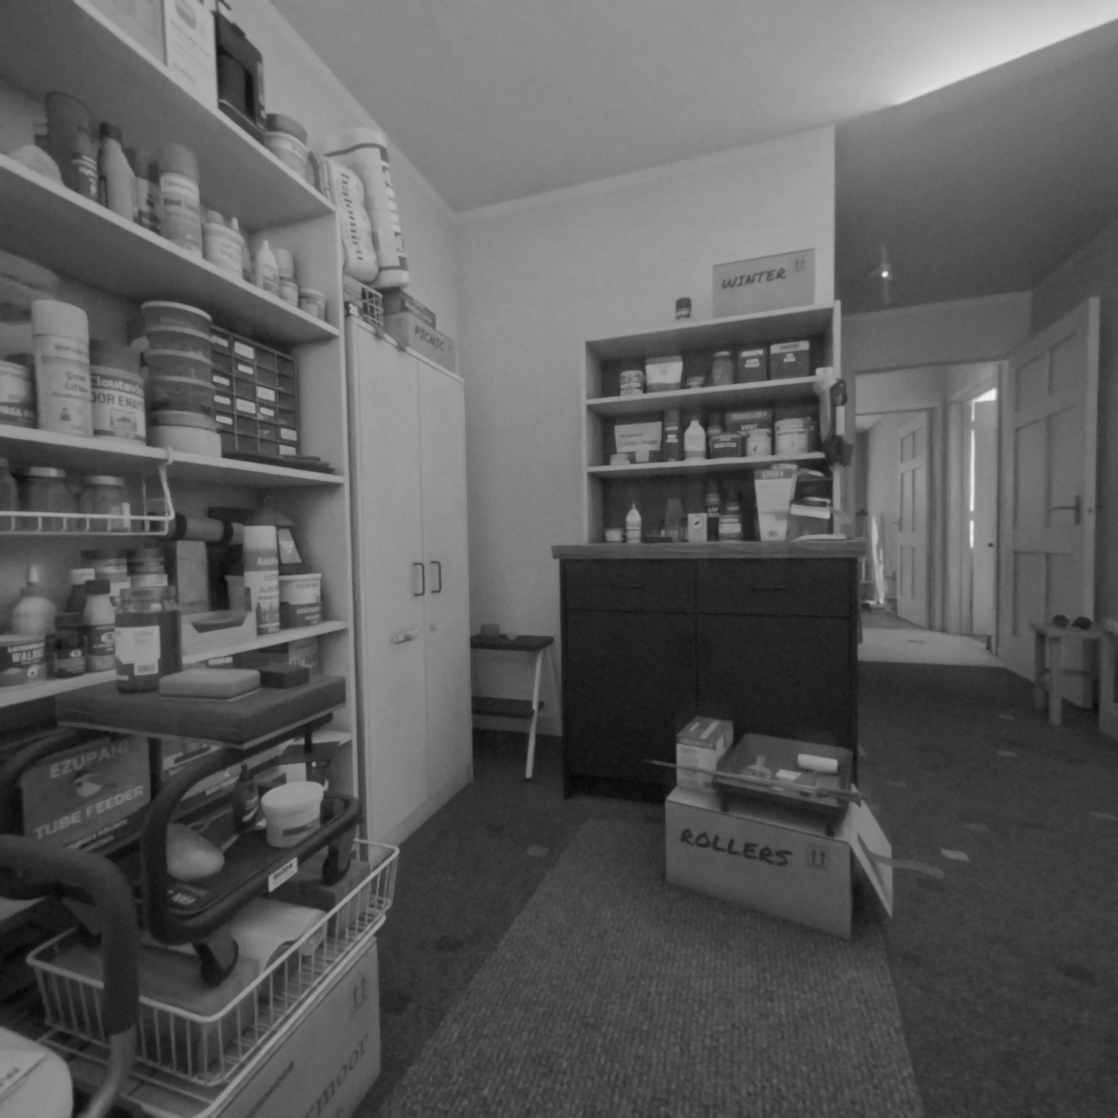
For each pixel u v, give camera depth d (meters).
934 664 3.825
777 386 1.947
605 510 2.411
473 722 2.682
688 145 2.187
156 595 0.813
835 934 1.241
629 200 2.346
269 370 1.383
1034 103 2.019
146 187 1.057
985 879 1.444
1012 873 1.468
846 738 1.628
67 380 0.851
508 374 2.553
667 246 2.304
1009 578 3.592
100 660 0.903
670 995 1.086
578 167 2.302
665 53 1.775
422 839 1.677
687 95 1.943
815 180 2.120
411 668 1.691
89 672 0.903
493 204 2.543
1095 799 1.868
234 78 1.132
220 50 1.118
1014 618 3.559
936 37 1.743
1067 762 2.169
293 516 1.492
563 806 1.868
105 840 0.906
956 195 2.549
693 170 2.260
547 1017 1.041
